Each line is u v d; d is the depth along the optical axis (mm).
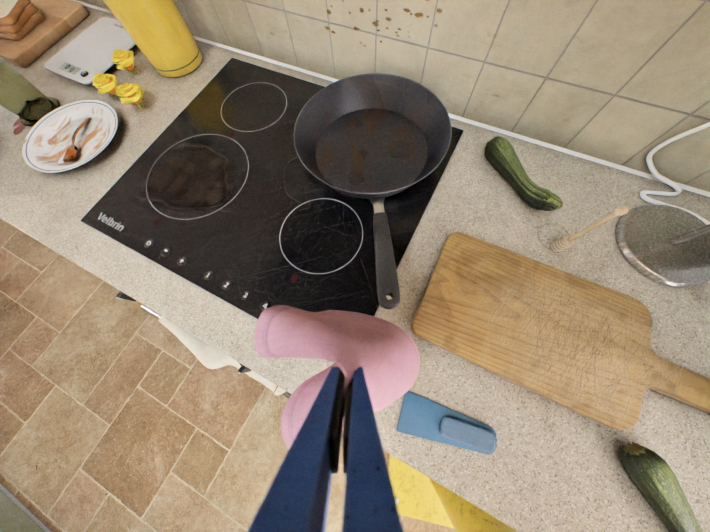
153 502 1073
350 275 386
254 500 1055
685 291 357
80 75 561
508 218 409
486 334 336
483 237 400
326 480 56
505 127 456
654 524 279
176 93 550
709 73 295
